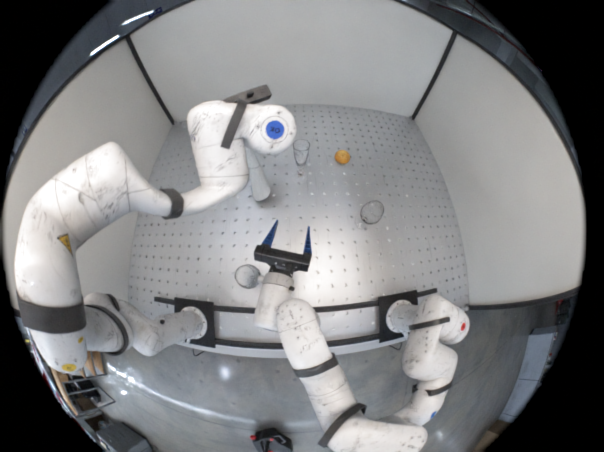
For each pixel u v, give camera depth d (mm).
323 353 255
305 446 830
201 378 1097
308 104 931
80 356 52
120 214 128
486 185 469
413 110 868
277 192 733
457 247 648
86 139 304
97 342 125
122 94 415
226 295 605
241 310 574
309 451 794
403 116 932
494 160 391
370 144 826
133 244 663
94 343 117
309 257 391
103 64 194
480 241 528
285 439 793
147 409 825
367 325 566
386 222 690
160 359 1119
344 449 114
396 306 550
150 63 454
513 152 270
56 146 153
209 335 531
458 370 985
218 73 667
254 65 658
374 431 128
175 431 764
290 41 537
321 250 657
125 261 602
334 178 754
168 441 641
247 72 695
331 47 562
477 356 990
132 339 219
